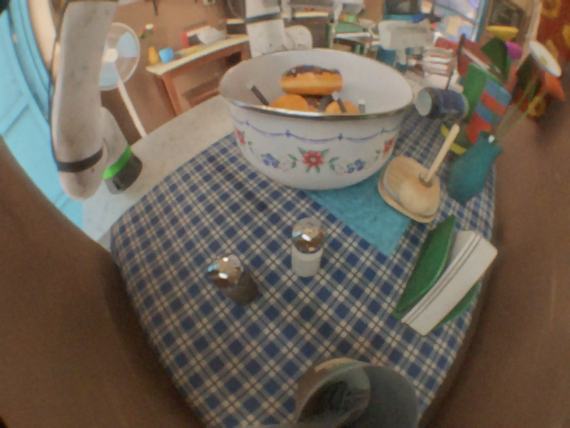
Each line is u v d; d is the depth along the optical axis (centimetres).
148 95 121.5
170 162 55.0
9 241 6.4
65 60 11.7
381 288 23.7
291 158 18.9
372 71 25.8
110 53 62.9
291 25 131.4
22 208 10.1
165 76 94.0
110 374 13.2
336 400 16.1
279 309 22.9
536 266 29.9
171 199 31.9
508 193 68.0
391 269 25.0
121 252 25.8
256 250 27.0
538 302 23.0
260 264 26.0
